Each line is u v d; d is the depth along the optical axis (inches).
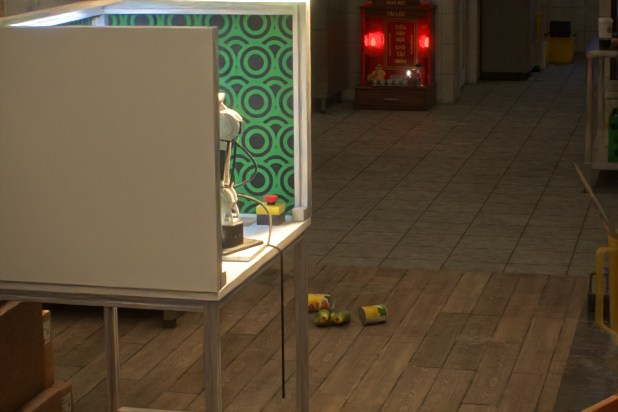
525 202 371.76
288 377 242.03
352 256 319.92
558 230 341.61
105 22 191.73
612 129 396.17
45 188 158.44
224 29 189.59
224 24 189.48
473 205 368.89
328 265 312.66
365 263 313.95
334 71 522.68
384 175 407.56
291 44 188.01
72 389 236.73
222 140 169.61
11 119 157.95
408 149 446.71
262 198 192.36
